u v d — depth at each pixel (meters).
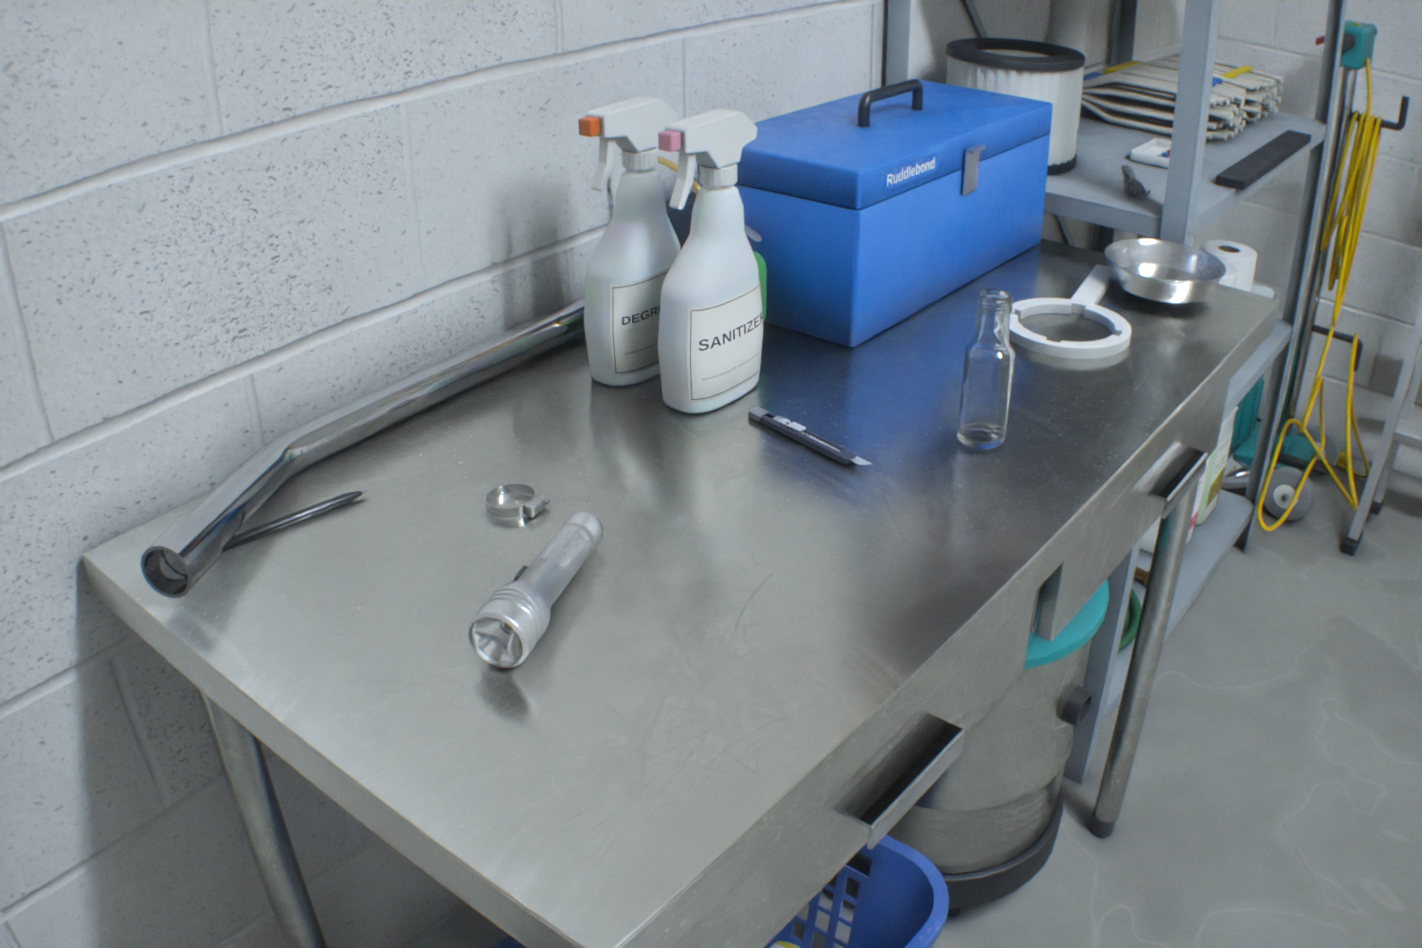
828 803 0.826
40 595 0.908
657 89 1.322
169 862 1.090
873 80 1.660
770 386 1.185
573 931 0.610
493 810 0.688
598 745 0.739
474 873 0.649
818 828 0.826
